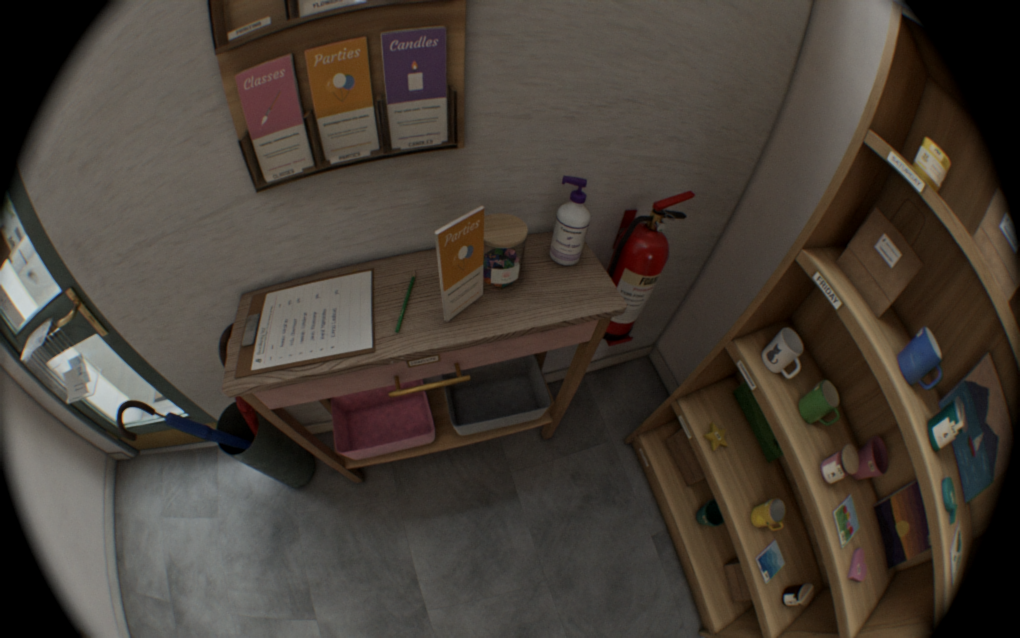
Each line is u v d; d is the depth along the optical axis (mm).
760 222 865
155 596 633
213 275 594
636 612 968
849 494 489
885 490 442
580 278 745
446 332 638
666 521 1180
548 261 771
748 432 958
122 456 972
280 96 362
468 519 1188
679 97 584
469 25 397
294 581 937
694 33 444
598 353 1502
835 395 564
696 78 543
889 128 241
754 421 952
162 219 426
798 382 685
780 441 609
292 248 639
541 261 769
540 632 931
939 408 277
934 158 150
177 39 190
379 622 904
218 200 473
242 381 539
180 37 191
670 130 660
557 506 1236
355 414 1177
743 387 999
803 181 653
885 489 442
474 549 1120
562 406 1122
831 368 674
